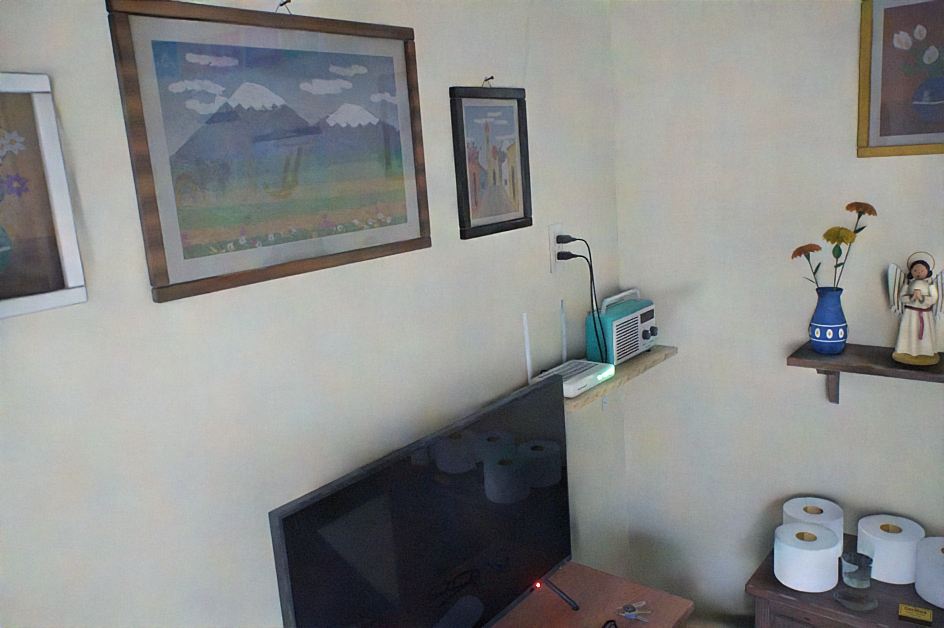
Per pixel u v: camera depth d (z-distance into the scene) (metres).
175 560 1.103
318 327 1.277
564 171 1.827
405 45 1.369
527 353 1.701
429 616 1.306
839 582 1.627
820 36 1.646
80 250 0.969
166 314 1.065
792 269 1.782
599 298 2.001
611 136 1.989
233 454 1.166
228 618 1.181
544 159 1.758
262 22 1.129
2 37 0.884
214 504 1.147
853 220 1.678
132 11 0.980
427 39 1.430
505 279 1.675
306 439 1.275
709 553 2.072
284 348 1.226
